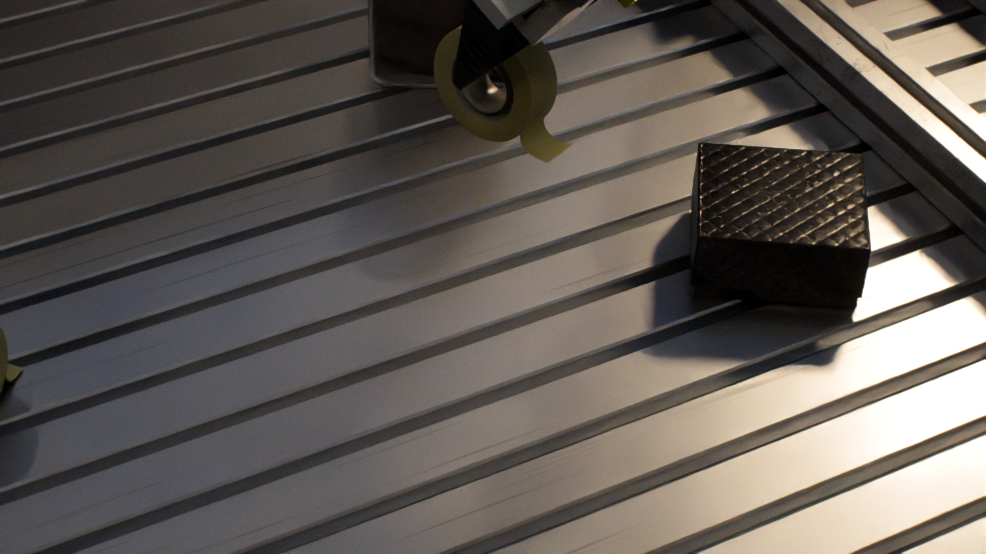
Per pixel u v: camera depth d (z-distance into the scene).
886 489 0.920
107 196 1.077
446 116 1.142
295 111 1.141
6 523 0.892
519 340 0.994
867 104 1.113
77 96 1.148
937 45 1.209
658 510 0.907
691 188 1.093
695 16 1.228
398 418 0.949
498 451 0.934
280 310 1.008
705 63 1.188
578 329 1.001
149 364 0.975
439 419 0.962
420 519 0.899
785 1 1.169
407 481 0.918
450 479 0.924
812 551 0.889
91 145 1.112
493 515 0.902
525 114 0.847
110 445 0.931
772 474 0.926
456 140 1.123
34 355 0.983
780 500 0.914
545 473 0.923
